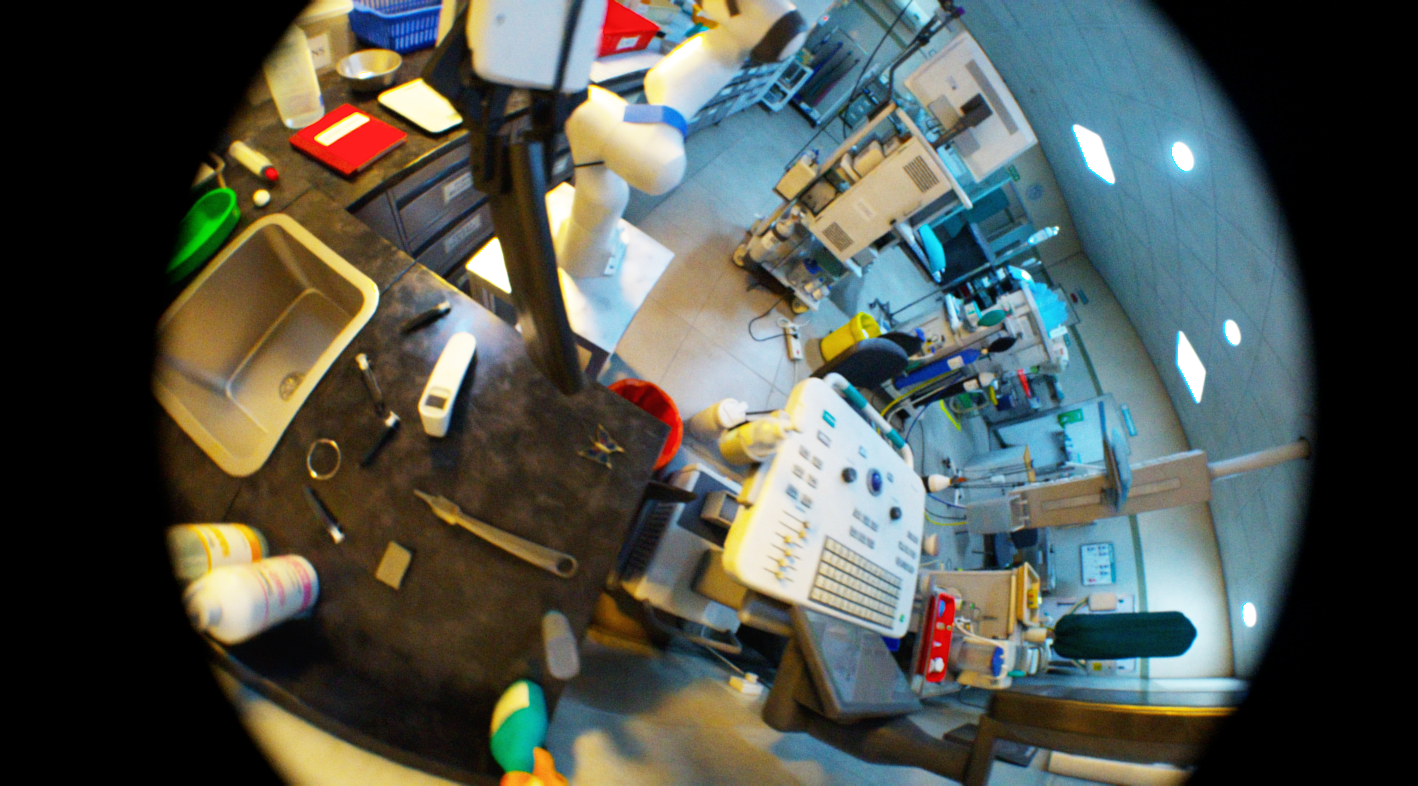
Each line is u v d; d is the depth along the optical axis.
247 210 0.163
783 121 3.577
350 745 0.110
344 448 0.254
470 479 0.348
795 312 2.244
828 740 0.382
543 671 0.322
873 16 2.737
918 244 2.062
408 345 0.330
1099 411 3.537
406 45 0.350
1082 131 1.772
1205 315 1.152
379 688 0.189
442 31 0.075
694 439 1.532
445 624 0.275
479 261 0.555
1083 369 3.572
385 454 0.287
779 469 0.540
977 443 4.140
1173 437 2.122
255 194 0.169
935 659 0.898
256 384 0.245
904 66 4.633
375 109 0.318
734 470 1.612
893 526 0.694
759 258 1.785
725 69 0.403
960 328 1.928
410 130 0.368
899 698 0.371
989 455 3.556
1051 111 2.129
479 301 0.654
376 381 0.295
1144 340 2.714
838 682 0.336
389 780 0.109
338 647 0.182
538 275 0.192
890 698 0.360
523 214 0.166
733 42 0.364
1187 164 0.712
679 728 0.498
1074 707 0.108
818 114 4.049
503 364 0.409
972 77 0.847
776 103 3.388
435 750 0.166
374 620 0.223
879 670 0.416
